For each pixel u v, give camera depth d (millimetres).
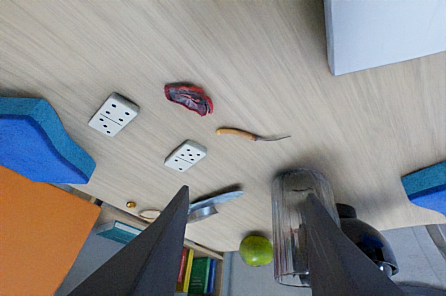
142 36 155
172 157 244
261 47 155
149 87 187
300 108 193
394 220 342
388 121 197
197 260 1647
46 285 553
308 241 118
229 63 166
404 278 1178
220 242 469
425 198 235
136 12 144
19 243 526
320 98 184
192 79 178
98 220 1232
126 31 153
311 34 147
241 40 153
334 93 180
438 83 167
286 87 178
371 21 123
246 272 2047
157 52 163
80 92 195
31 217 541
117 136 236
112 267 79
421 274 1158
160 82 182
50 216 567
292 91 180
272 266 1948
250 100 189
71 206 604
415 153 226
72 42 161
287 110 195
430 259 1168
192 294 1648
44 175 251
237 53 160
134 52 164
